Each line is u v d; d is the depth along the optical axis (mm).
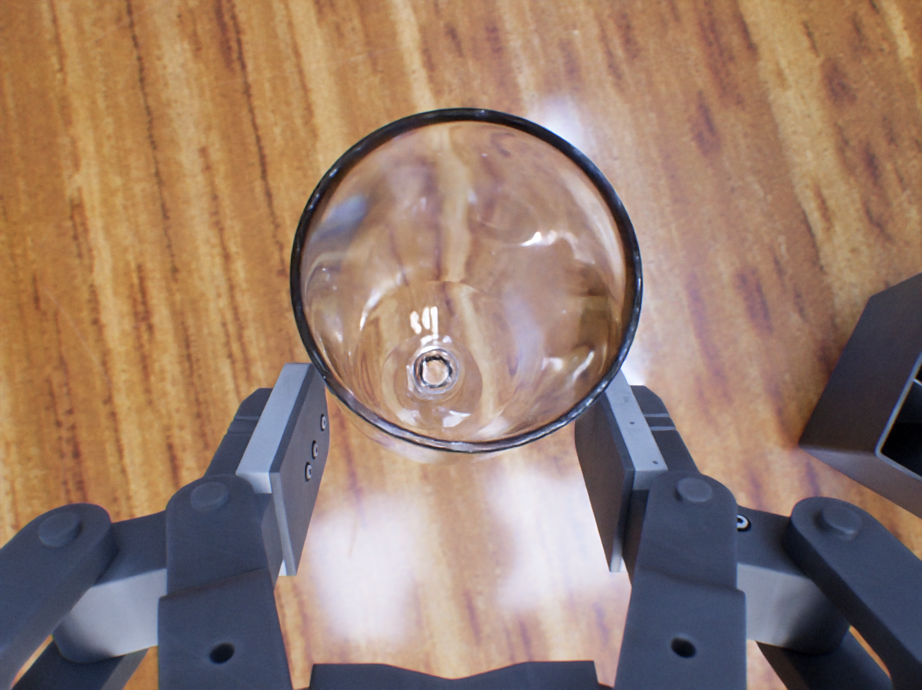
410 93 511
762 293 492
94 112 507
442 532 466
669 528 86
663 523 87
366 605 459
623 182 503
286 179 501
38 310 485
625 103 512
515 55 516
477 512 468
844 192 504
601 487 115
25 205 496
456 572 462
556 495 470
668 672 62
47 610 76
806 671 88
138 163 501
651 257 495
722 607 69
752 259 496
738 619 67
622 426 109
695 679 61
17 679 449
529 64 515
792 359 485
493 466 473
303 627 456
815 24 523
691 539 84
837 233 499
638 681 61
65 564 80
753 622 91
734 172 505
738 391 482
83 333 483
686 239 497
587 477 127
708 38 520
